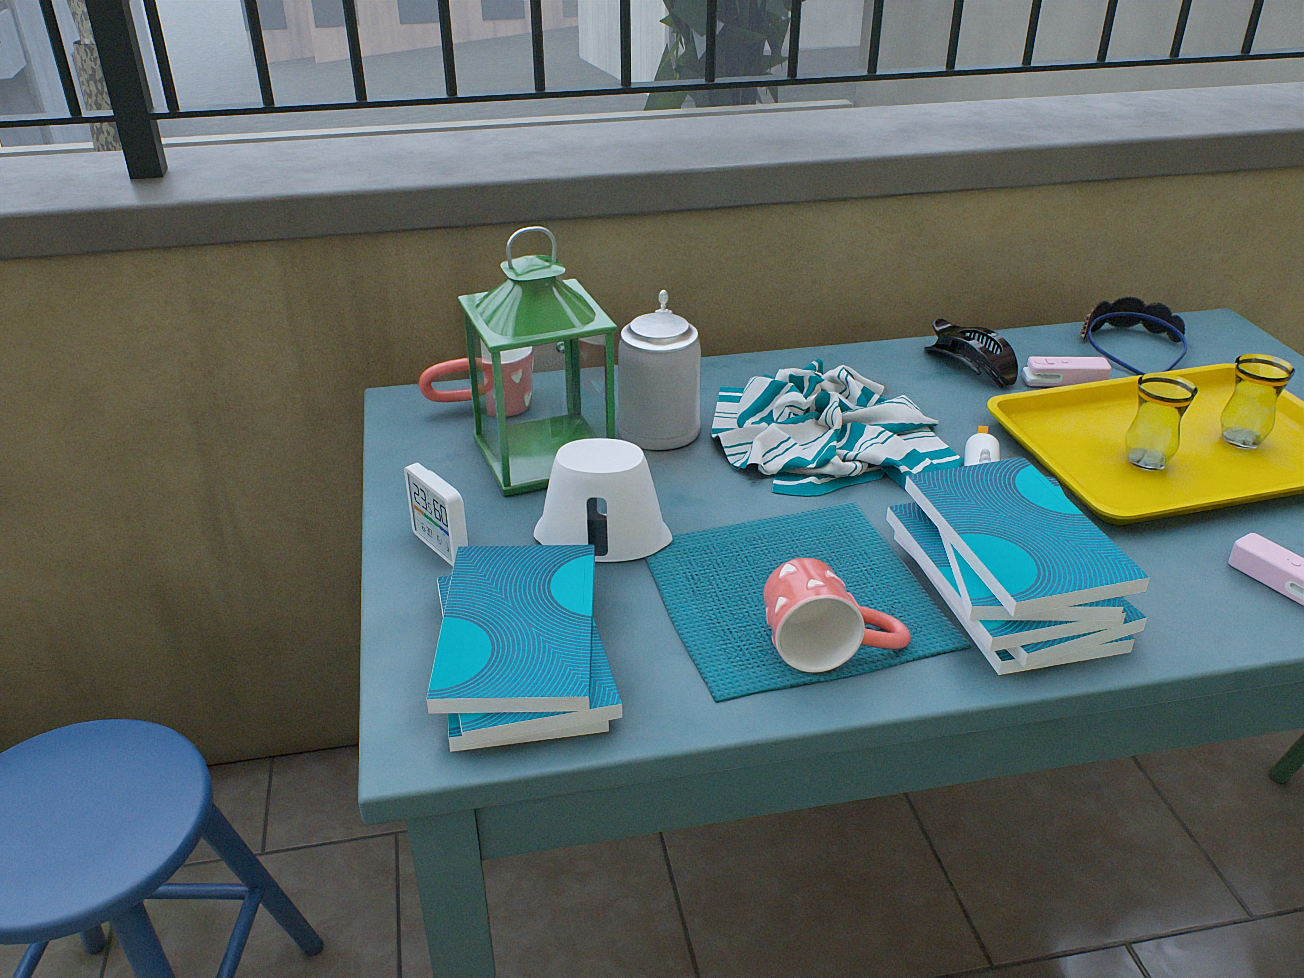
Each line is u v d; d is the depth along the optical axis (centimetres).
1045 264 168.5
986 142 156.9
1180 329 150.5
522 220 147.4
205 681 179.3
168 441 156.3
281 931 162.5
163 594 169.2
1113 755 107.9
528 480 122.1
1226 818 179.1
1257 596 107.1
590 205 148.0
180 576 168.1
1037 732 103.9
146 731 133.2
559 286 116.0
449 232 148.3
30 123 139.5
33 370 147.3
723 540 114.4
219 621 173.7
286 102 145.7
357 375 156.5
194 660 176.7
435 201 143.7
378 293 150.8
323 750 191.7
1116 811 180.3
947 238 163.0
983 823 178.4
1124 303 153.6
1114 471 124.9
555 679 91.2
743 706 95.1
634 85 152.4
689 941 161.0
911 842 175.3
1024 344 152.0
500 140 158.4
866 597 106.8
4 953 159.7
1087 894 167.3
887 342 152.6
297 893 167.9
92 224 137.1
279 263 146.1
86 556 163.3
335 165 149.2
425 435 132.5
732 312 162.6
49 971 157.3
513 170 147.2
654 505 110.9
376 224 143.8
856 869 171.2
